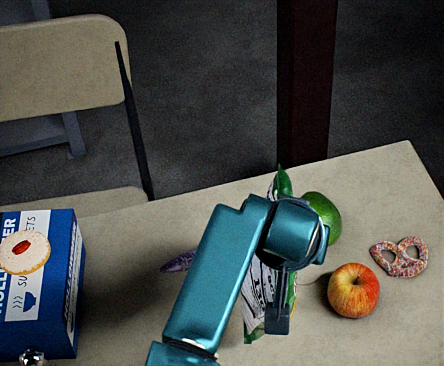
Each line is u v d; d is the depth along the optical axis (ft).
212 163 8.064
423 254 4.305
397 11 9.335
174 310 2.305
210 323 2.294
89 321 4.197
